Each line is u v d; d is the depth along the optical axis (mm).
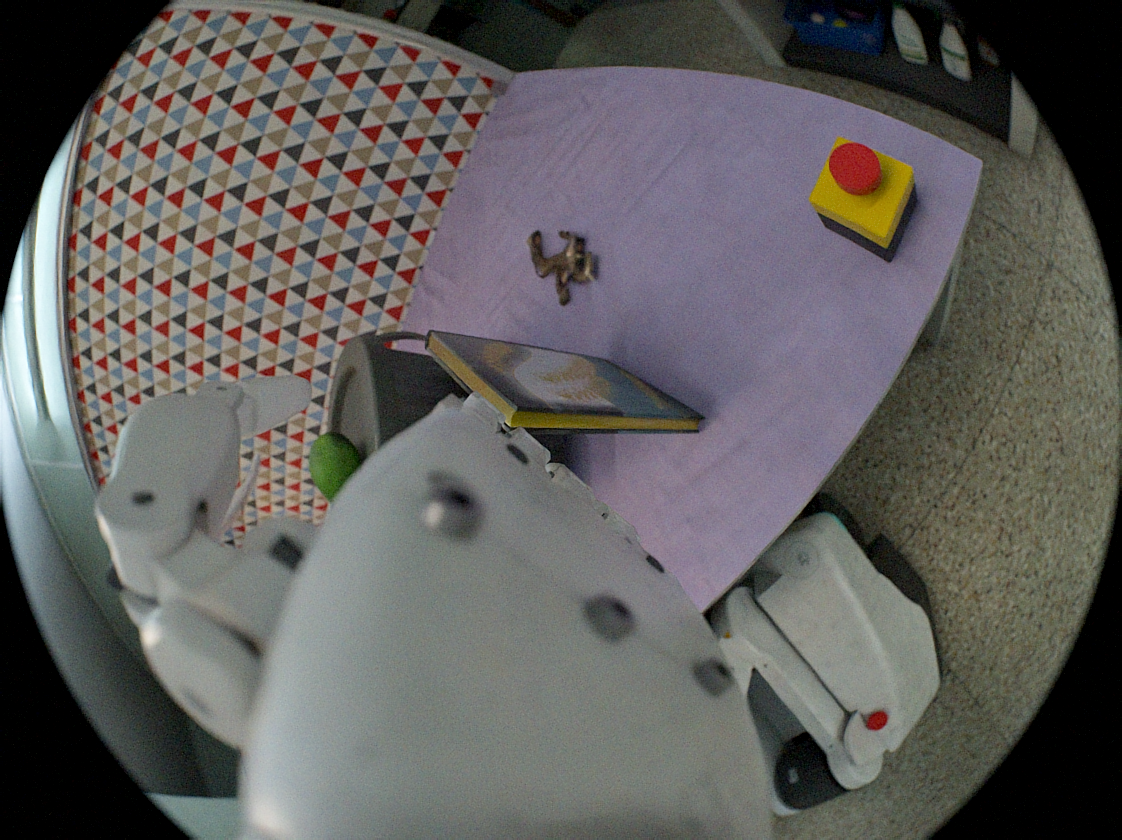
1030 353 444
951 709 454
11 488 470
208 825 687
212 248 571
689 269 386
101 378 502
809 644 535
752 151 323
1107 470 230
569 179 524
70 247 307
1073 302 316
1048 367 402
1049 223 332
